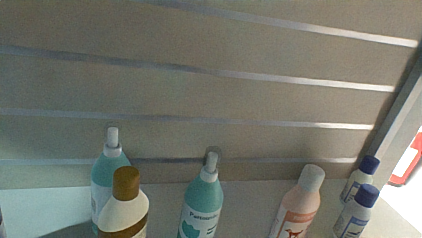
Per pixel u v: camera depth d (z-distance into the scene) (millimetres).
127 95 483
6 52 406
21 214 471
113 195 342
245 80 527
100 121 494
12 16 387
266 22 481
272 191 645
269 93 556
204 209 392
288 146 644
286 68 538
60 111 467
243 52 498
